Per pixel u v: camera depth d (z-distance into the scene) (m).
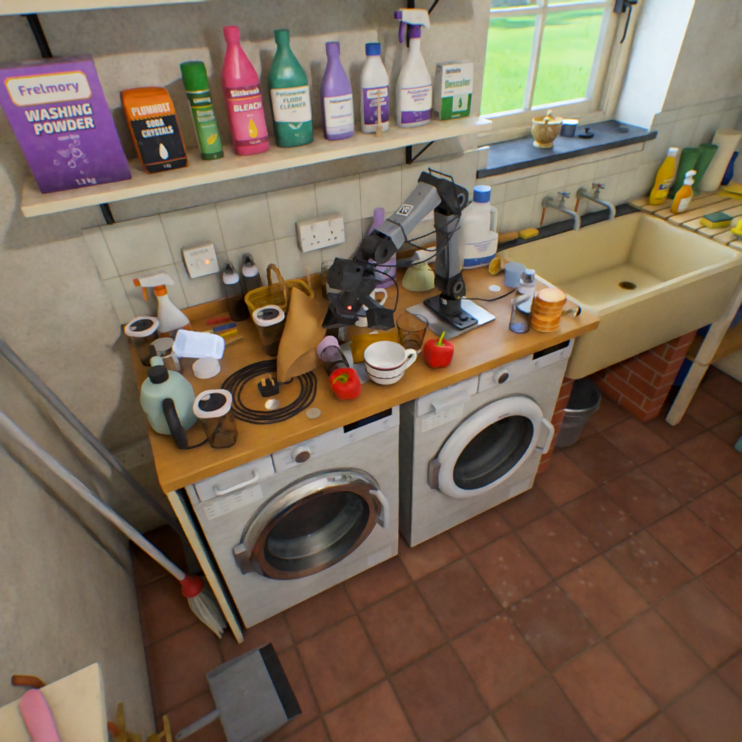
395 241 1.221
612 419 2.438
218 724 1.519
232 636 1.715
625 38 2.011
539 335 1.475
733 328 2.339
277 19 1.248
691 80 2.003
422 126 1.413
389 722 1.509
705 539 1.936
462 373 1.366
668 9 1.877
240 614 1.643
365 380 1.344
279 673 1.619
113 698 1.260
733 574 1.826
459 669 1.614
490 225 1.755
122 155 1.110
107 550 1.667
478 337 1.477
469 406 1.567
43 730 0.652
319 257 1.675
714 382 2.617
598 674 1.590
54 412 1.566
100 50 1.128
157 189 1.130
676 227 2.031
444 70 1.369
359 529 1.621
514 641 1.674
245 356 1.443
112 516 1.276
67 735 0.662
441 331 1.490
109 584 1.558
